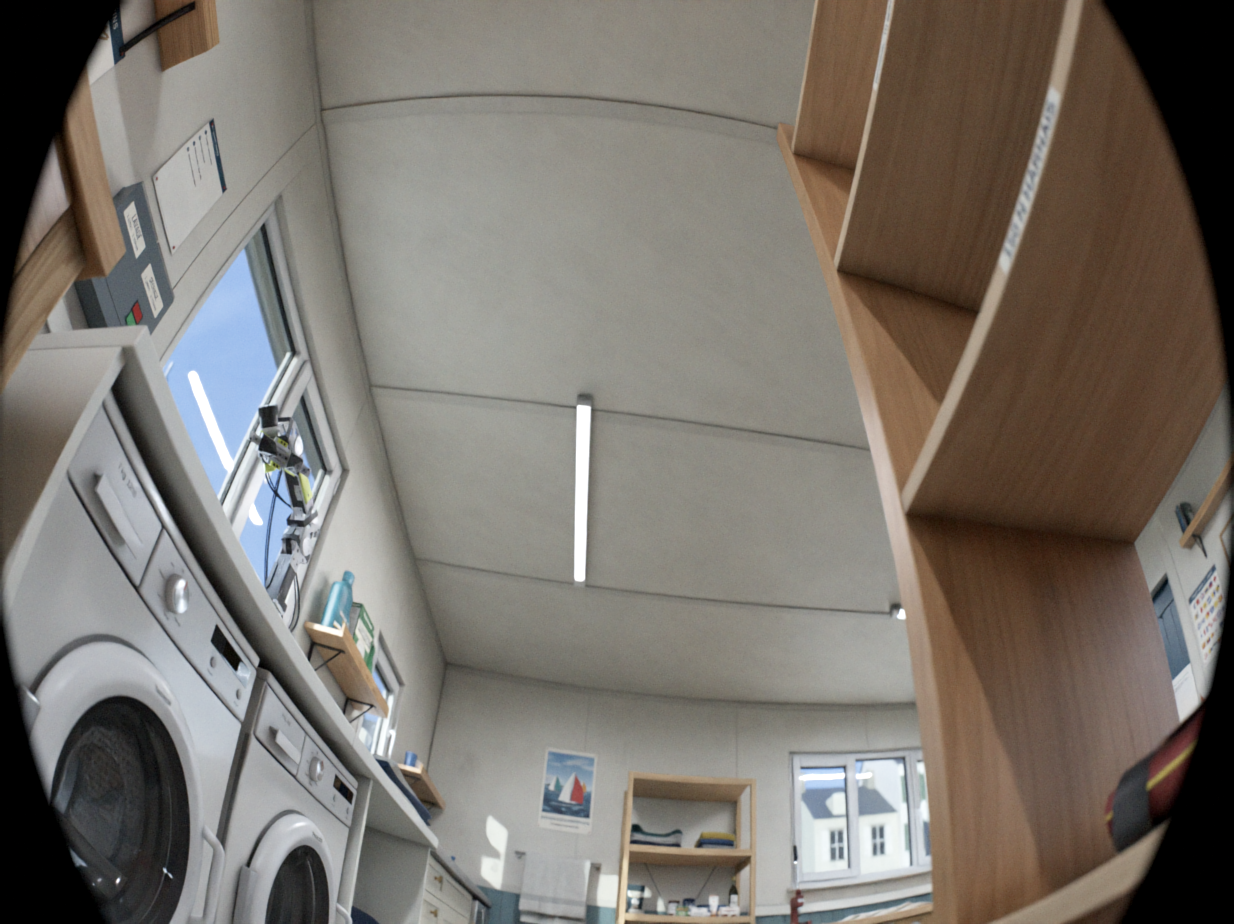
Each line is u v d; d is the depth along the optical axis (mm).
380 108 1800
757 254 2112
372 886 1920
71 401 447
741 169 1901
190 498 687
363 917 1675
